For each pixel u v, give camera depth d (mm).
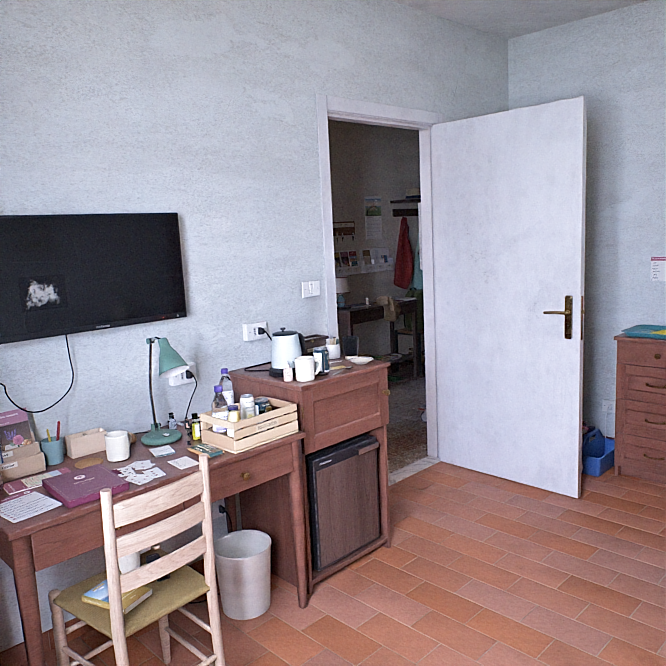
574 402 3403
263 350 3026
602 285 4093
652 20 3659
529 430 3623
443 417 4052
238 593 2509
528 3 3606
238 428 2273
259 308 2988
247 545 2708
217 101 2735
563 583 2684
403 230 6509
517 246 3505
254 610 2540
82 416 2429
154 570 1804
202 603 2669
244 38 2806
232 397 2726
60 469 2194
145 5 2472
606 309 4097
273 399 2555
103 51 2371
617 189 3937
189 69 2628
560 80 4088
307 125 3105
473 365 3829
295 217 3099
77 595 1958
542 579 2721
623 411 3663
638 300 3947
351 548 2862
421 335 7064
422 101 3711
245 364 2957
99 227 2343
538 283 3448
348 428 2749
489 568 2828
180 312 2613
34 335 2212
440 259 3886
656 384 3517
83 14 2309
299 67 3040
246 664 2277
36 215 2185
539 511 3358
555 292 3386
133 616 1834
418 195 6451
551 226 3347
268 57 2906
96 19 2343
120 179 2458
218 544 2634
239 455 2268
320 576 2729
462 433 3963
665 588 2612
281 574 2822
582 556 2890
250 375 2757
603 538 3043
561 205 3292
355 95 3320
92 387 2447
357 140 6100
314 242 3201
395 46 3507
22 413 2209
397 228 6624
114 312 2411
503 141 3471
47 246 2218
